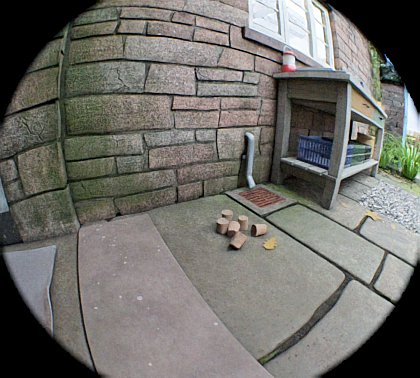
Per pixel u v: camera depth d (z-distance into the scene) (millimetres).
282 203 1071
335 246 695
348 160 1140
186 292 511
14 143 452
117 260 604
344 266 577
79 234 706
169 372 267
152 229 802
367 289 446
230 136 1096
